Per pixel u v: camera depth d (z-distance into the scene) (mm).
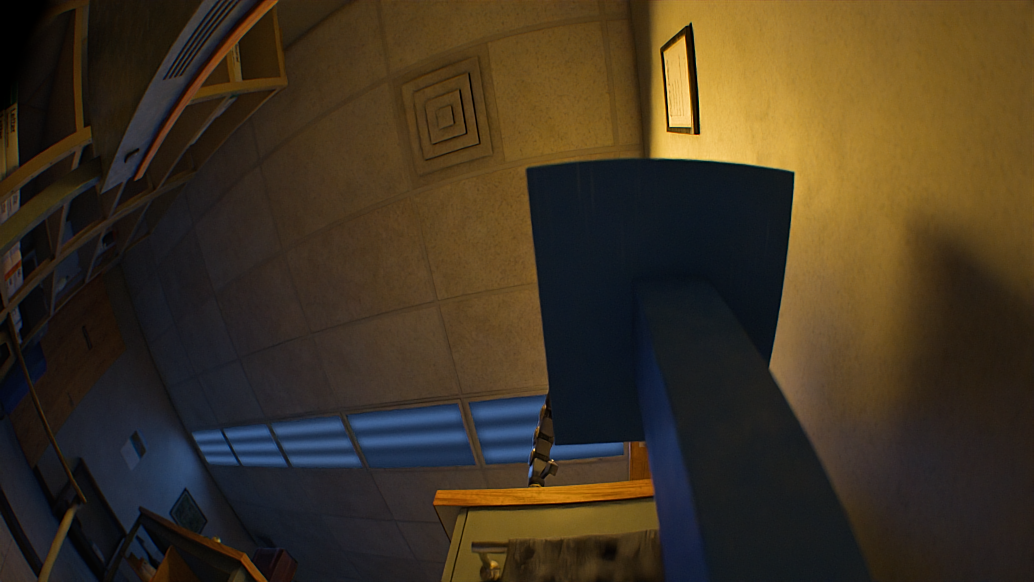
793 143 389
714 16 510
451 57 1421
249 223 1871
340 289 2146
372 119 1585
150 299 2193
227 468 3486
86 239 458
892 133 189
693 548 177
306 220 1889
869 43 169
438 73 1453
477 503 663
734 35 461
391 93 1511
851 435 348
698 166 336
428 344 2325
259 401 2766
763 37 371
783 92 374
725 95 582
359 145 1660
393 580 4110
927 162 153
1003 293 94
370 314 2234
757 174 327
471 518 643
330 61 1372
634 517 589
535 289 2084
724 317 321
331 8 1156
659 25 898
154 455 2637
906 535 230
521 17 1312
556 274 418
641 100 1464
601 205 372
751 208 349
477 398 2506
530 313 2164
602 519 598
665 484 258
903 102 157
